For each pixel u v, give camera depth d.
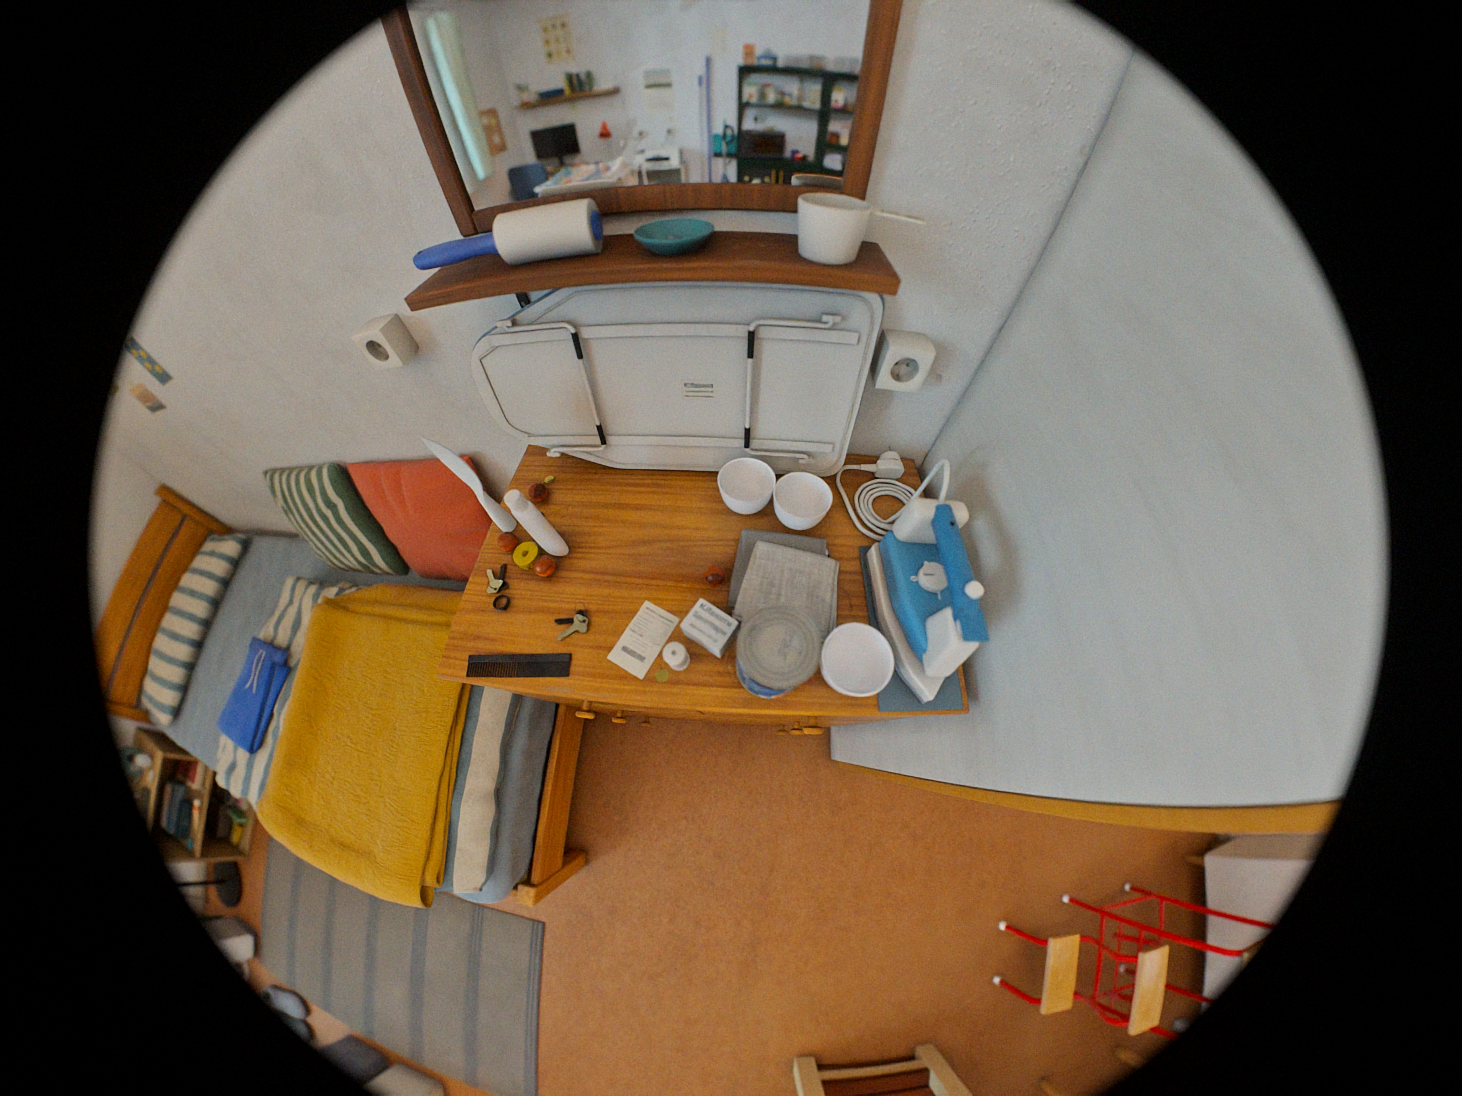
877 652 0.427
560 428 0.539
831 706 0.431
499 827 0.642
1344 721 0.071
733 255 0.301
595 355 0.447
